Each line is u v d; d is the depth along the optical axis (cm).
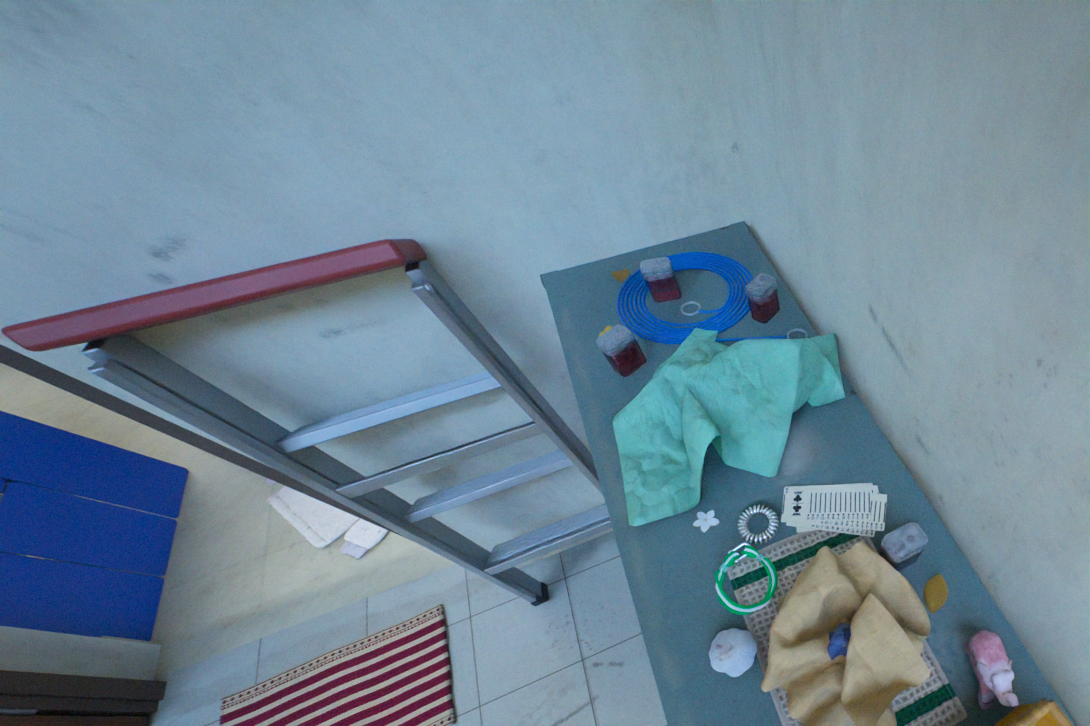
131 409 66.7
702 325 68.8
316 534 143.2
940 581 49.4
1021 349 32.6
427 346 77.7
